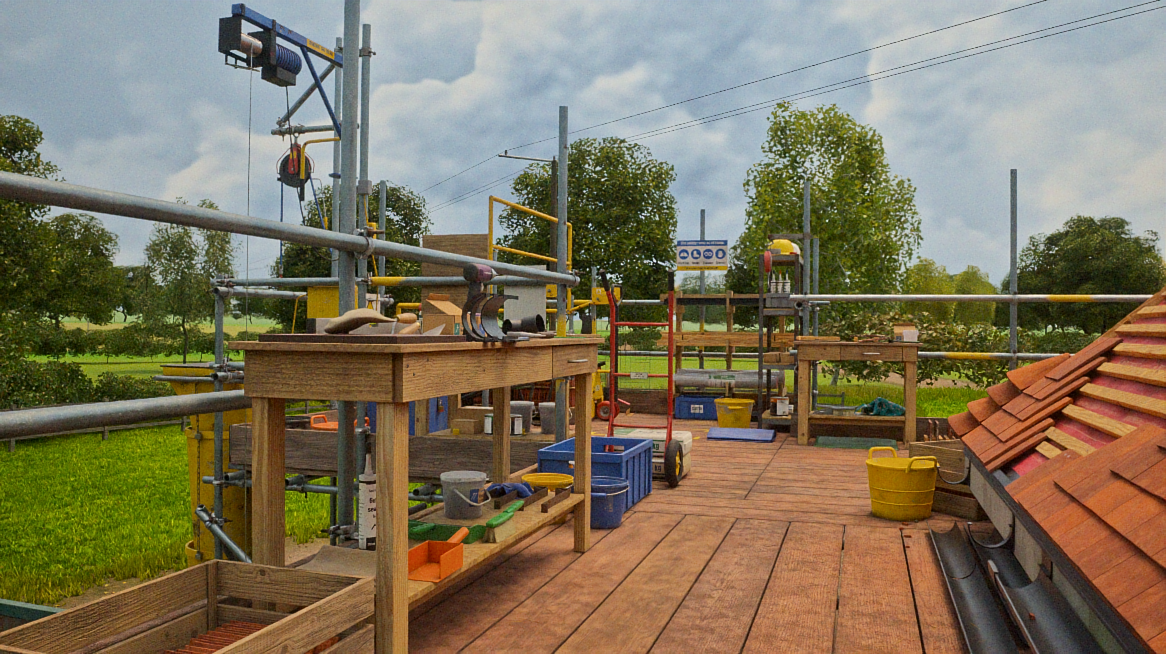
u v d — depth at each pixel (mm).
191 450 5712
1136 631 1292
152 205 1887
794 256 7301
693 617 2619
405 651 2038
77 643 1659
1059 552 1959
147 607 1833
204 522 5297
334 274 6558
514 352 2612
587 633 2473
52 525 14348
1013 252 6615
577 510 3380
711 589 2903
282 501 2136
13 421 1567
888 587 2926
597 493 3729
